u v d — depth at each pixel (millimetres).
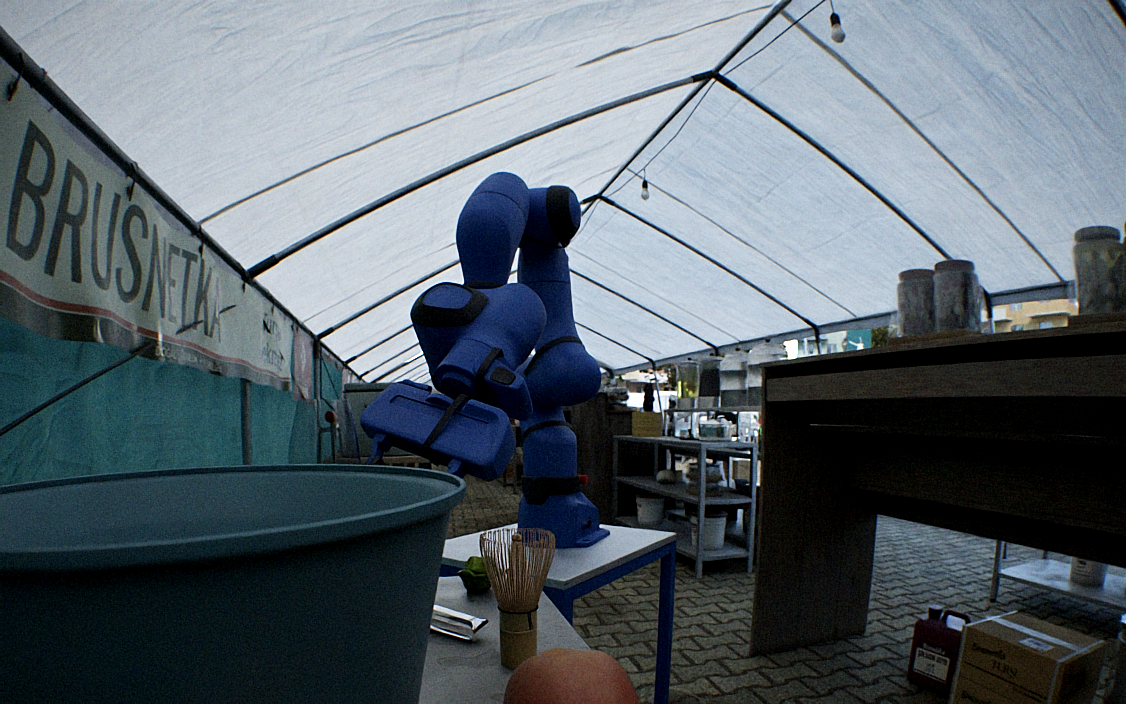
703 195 3888
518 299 727
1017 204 2316
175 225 1466
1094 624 2127
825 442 2277
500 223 843
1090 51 1250
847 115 2480
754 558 3992
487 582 664
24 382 824
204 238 1635
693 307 6146
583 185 4081
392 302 4595
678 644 2466
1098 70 1298
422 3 1112
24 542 318
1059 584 2313
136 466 1369
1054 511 1354
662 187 4060
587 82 2152
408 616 274
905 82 2018
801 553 2298
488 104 1886
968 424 1469
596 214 4975
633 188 4284
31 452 868
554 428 1131
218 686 188
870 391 1620
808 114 2645
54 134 698
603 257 5831
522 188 903
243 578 186
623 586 3394
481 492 7877
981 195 2433
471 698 399
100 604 158
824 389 1836
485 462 617
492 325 705
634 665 2267
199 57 899
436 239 3323
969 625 1544
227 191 1515
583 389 1050
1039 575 2507
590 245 5696
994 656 1424
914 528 4864
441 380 695
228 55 945
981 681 1464
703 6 1715
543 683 280
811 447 2260
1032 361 1058
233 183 1485
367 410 690
